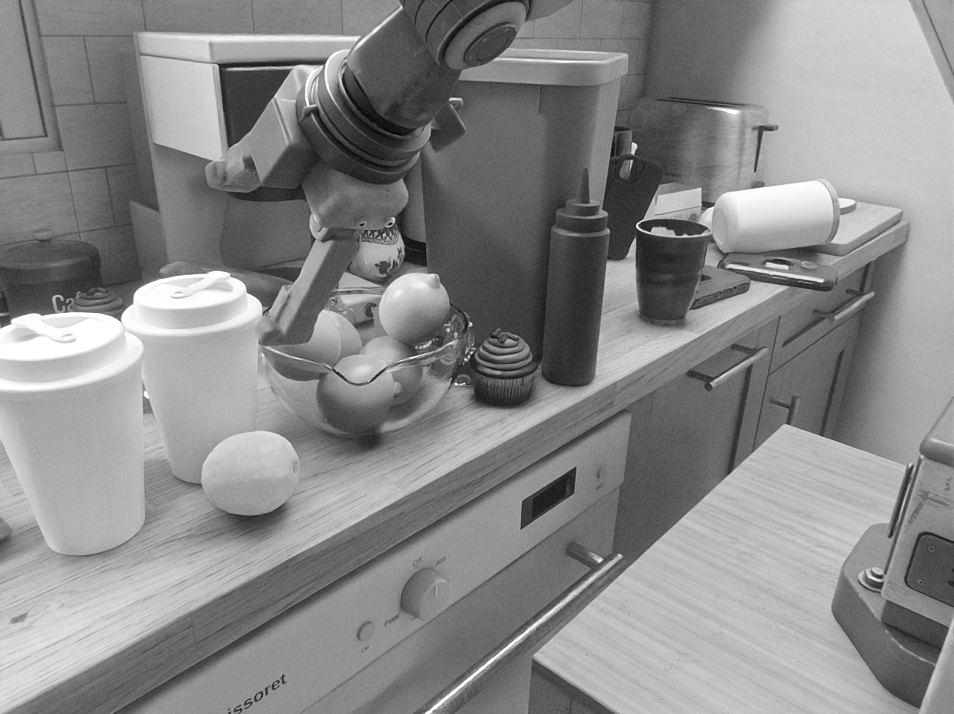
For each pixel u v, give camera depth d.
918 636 0.584
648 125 1.511
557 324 0.730
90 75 0.894
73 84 0.884
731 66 1.610
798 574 0.723
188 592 0.471
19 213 0.882
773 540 0.770
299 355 0.599
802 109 1.537
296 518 0.543
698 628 0.655
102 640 0.433
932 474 0.539
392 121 0.370
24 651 0.424
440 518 0.668
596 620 0.660
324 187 0.392
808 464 0.907
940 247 1.437
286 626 0.550
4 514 0.538
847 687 0.600
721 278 1.033
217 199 0.885
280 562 0.499
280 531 0.529
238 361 0.546
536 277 0.762
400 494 0.573
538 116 0.692
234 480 0.510
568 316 0.721
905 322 1.516
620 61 0.786
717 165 1.448
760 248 1.159
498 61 0.677
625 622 0.659
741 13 1.566
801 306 1.275
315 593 0.577
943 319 1.468
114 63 0.910
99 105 0.911
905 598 0.578
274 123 0.381
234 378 0.549
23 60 0.854
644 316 0.921
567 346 0.733
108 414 0.464
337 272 0.436
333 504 0.559
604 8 1.566
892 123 1.434
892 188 1.465
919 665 0.573
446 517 0.670
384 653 0.657
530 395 0.731
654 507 1.063
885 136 1.448
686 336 0.881
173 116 0.758
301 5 1.066
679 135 1.475
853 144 1.490
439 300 0.667
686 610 0.675
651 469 1.016
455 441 0.648
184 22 0.956
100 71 0.901
